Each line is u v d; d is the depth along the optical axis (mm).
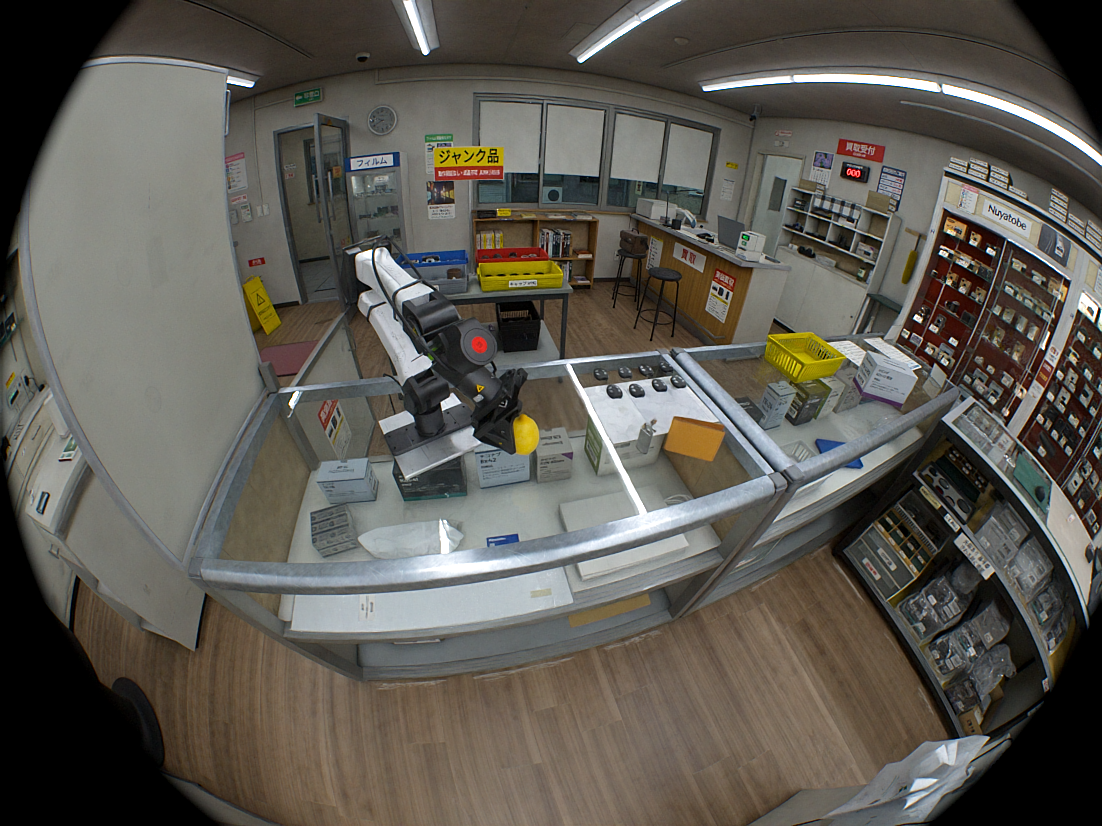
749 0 1012
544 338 2650
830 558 1357
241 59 1128
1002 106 492
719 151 3848
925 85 905
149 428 311
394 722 732
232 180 2368
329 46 1543
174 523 332
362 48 1771
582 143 3480
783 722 751
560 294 2124
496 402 525
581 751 740
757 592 1252
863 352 1269
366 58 1925
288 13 866
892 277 2475
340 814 338
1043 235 769
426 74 2573
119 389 242
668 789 602
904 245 2277
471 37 1937
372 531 737
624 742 768
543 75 2896
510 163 3431
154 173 253
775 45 1446
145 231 271
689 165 3930
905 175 2056
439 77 2620
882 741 514
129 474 244
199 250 441
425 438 676
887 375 898
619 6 1394
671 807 537
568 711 865
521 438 579
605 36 1834
